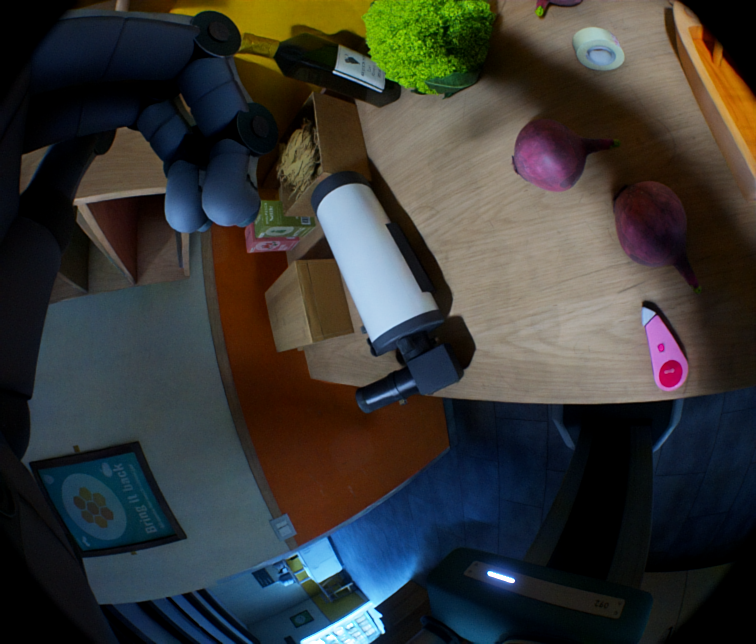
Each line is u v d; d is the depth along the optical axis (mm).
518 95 207
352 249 332
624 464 413
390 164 382
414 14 144
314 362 702
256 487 741
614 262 183
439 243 343
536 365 264
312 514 847
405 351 295
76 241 279
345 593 4002
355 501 981
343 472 973
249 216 55
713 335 101
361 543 3009
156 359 613
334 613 3344
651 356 151
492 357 309
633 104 114
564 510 385
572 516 356
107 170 150
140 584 308
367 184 376
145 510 458
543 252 240
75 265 282
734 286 76
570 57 140
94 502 336
